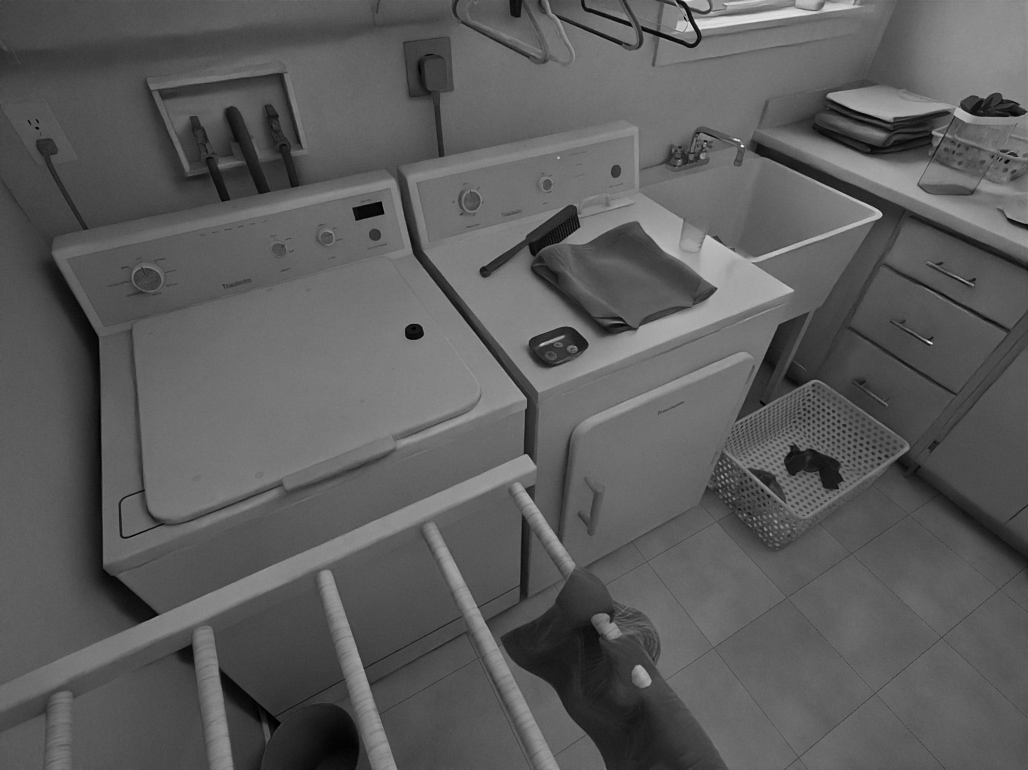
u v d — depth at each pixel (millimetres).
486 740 1393
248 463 848
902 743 1396
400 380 983
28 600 643
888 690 1485
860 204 1658
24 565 661
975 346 1605
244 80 1131
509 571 1438
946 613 1637
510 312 1170
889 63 2011
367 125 1311
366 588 1134
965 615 1633
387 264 1257
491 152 1361
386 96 1291
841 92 1885
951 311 1630
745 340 1273
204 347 1043
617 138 1478
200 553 829
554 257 1229
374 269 1242
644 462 1353
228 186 1245
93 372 1131
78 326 1146
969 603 1659
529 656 479
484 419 969
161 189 1184
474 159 1329
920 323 1720
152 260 1088
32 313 951
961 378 1669
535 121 1524
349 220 1235
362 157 1352
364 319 1109
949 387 1709
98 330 1093
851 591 1683
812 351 2137
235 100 1145
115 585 870
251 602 408
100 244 1040
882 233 1748
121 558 762
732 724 1423
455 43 1292
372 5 1163
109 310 1087
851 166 1749
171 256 1100
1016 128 1745
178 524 797
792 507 1897
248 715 1271
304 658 1190
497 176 1359
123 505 819
